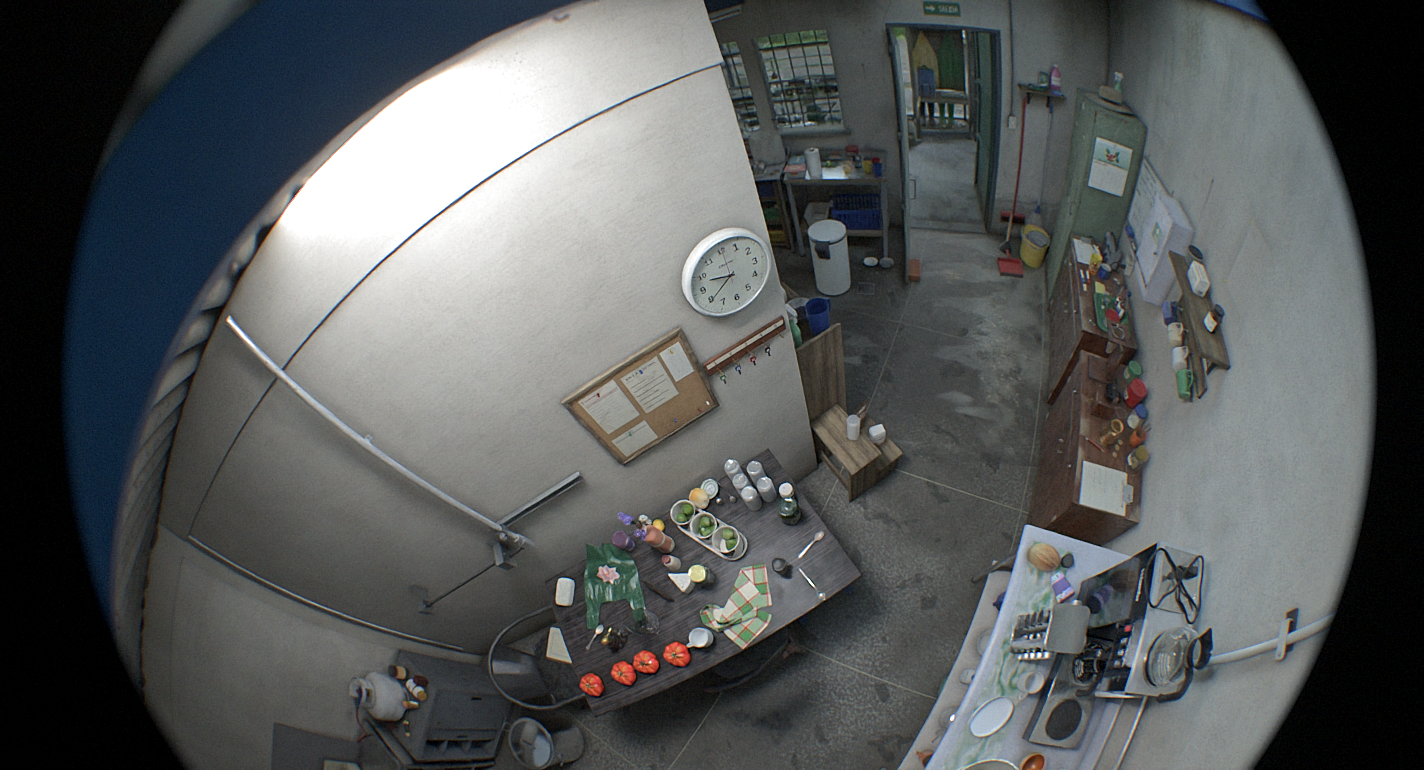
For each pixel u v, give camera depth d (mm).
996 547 1960
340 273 690
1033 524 1767
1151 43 757
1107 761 471
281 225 522
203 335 432
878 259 3611
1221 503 551
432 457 1171
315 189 539
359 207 636
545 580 1992
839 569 1577
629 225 1046
